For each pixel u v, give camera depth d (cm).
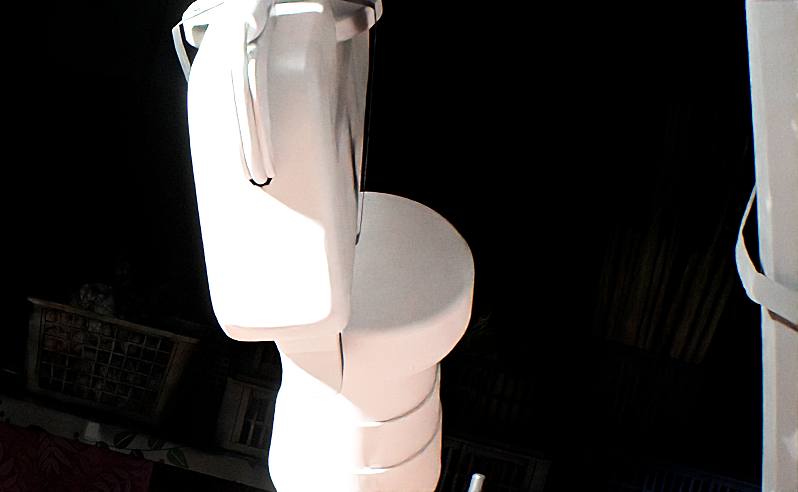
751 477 216.1
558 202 2981.1
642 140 241.9
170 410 236.1
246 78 31.1
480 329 227.6
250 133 31.6
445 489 239.5
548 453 241.2
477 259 2312.9
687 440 263.4
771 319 20.1
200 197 33.7
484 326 227.5
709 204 230.6
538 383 216.3
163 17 3177.9
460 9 3013.5
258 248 33.6
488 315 229.3
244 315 34.6
